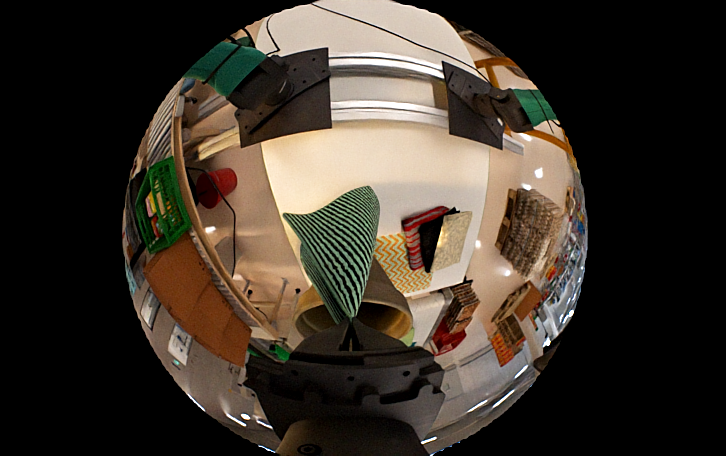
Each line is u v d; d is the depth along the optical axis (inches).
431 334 30.28
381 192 14.64
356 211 10.36
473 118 9.23
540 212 30.86
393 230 16.75
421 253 17.62
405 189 14.58
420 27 4.43
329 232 8.72
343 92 9.92
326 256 7.07
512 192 46.22
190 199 21.52
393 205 15.35
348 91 9.89
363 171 13.59
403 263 19.04
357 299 6.03
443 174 13.86
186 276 19.38
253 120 8.60
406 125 11.56
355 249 7.85
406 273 19.97
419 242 16.77
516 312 106.84
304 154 12.48
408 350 2.20
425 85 9.36
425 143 12.37
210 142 9.04
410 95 10.05
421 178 14.06
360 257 7.57
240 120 8.34
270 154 12.11
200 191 33.03
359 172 13.62
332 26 5.18
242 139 9.51
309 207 14.97
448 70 6.93
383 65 7.52
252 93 4.40
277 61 3.72
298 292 67.34
